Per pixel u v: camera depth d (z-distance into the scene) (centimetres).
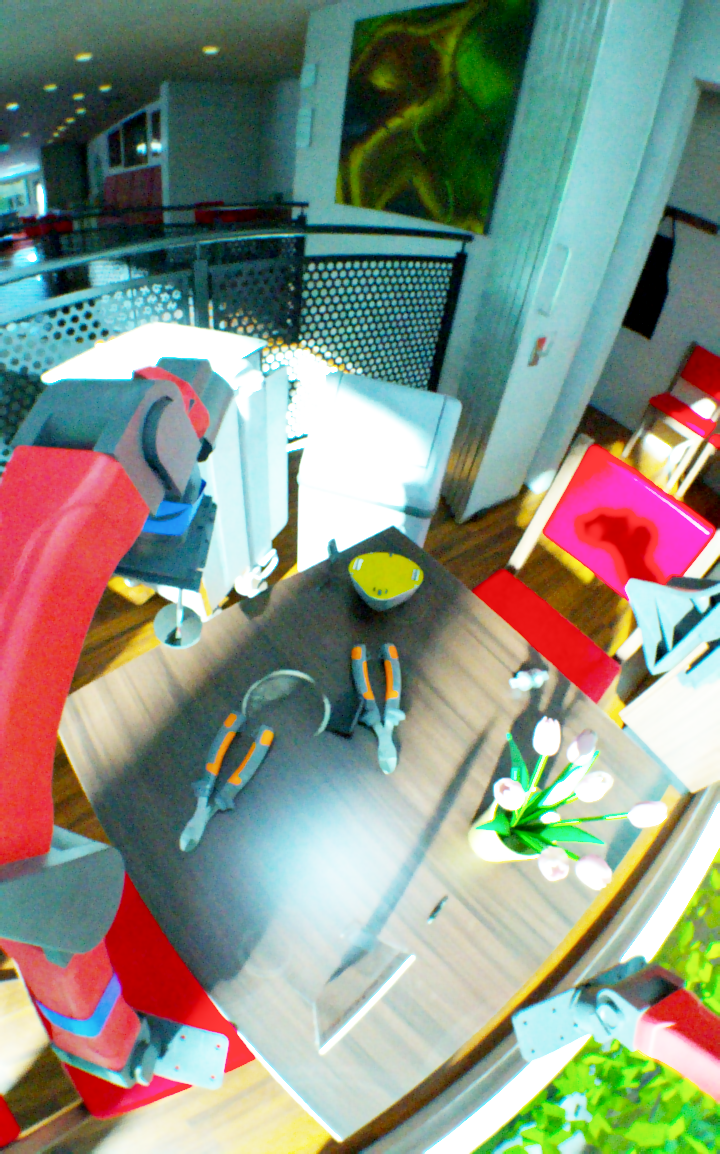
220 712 59.8
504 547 197.5
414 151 163.6
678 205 185.6
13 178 1068.4
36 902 13.2
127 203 598.1
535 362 146.4
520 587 116.6
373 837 51.6
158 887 44.3
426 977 41.1
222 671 63.7
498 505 216.7
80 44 135.1
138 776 52.5
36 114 319.8
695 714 113.4
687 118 80.5
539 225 106.7
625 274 135.6
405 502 109.0
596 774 33.0
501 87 113.1
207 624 68.4
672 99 76.3
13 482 16.9
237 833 50.0
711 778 114.5
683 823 119.3
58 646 17.5
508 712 64.4
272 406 110.7
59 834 19.2
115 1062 21.2
